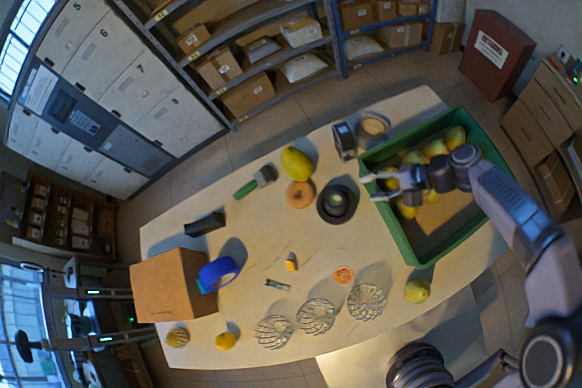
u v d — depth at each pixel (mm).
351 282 475
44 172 1241
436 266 415
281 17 1360
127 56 819
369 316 430
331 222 503
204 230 629
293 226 571
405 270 441
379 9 1113
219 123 1712
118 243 2007
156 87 1133
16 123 465
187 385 1173
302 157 544
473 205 417
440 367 288
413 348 409
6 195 597
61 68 545
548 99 427
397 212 448
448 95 1350
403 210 428
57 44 401
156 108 1281
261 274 552
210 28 1153
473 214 411
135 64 900
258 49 1294
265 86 1594
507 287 752
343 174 576
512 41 544
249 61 1421
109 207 2088
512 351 505
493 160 373
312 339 449
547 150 588
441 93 1378
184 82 1255
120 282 1513
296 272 526
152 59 939
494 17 592
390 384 376
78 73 671
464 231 365
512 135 936
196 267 555
